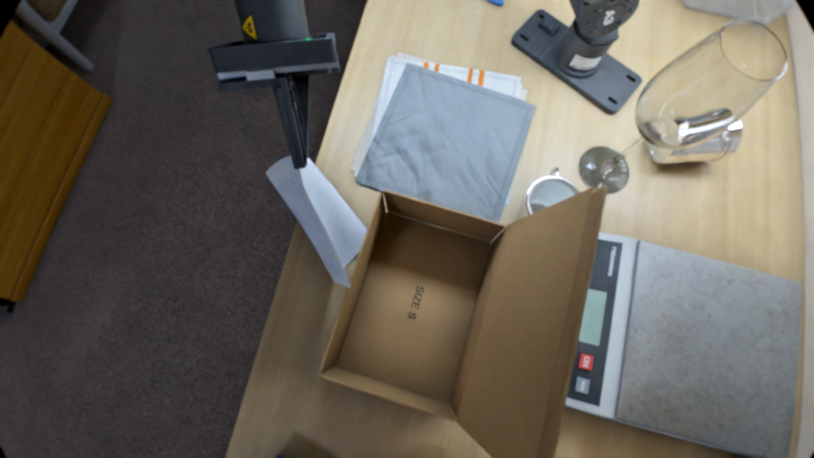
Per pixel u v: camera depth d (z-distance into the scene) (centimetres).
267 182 142.2
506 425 26.2
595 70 50.4
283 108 31.1
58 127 131.8
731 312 40.6
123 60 155.2
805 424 40.9
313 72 32.7
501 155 48.8
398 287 45.0
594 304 42.1
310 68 30.8
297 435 41.4
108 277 133.8
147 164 144.0
